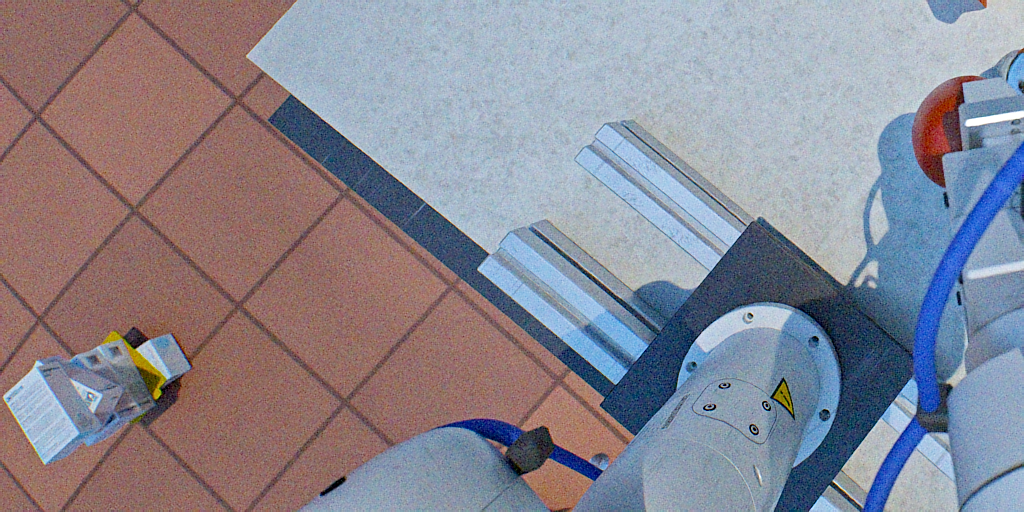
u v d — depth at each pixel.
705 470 0.321
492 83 0.549
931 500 0.529
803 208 0.542
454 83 0.549
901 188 0.543
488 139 0.546
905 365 0.490
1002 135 0.232
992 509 0.164
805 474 0.486
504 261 0.505
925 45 0.550
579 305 0.499
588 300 0.499
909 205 0.542
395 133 0.546
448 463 0.230
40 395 1.129
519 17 0.552
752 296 0.493
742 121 0.547
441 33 0.551
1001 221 0.200
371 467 0.224
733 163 0.545
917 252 0.540
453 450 0.236
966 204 0.206
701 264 0.501
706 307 0.492
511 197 0.543
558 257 0.511
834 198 0.543
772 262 0.494
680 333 0.491
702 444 0.337
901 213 0.542
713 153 0.545
